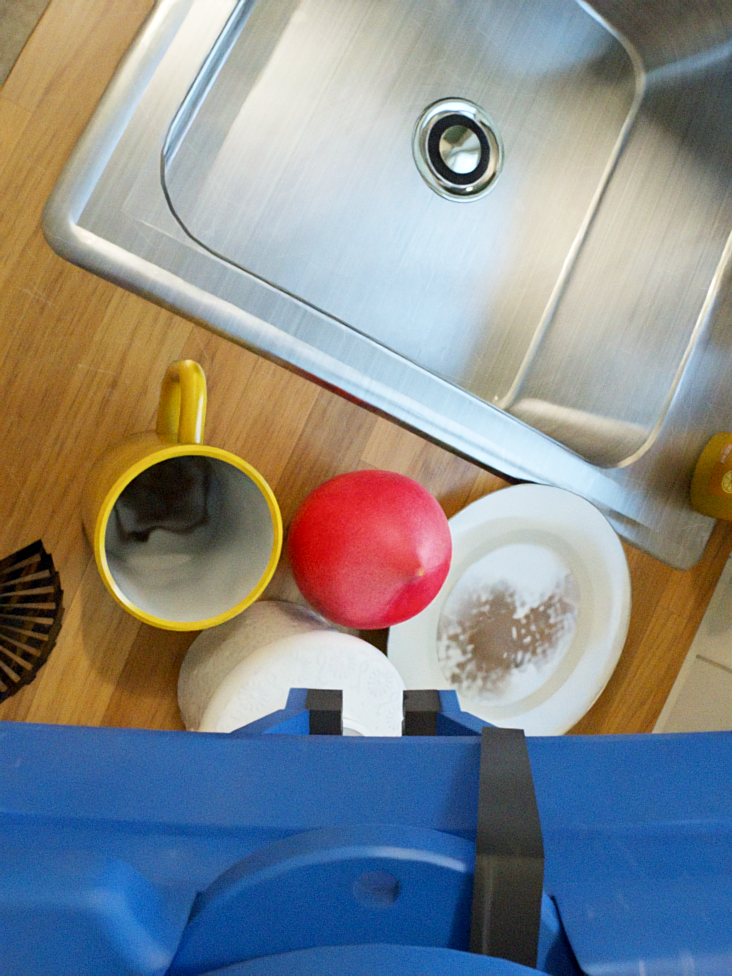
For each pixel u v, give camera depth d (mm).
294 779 145
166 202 391
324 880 102
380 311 639
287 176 586
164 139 385
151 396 408
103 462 374
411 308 650
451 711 198
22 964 95
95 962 95
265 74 564
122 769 146
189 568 413
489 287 679
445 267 657
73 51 359
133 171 381
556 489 514
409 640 488
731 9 605
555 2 658
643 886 113
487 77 643
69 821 129
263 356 429
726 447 564
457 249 659
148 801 135
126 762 149
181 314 405
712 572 617
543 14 655
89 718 422
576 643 556
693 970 97
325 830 107
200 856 124
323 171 597
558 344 685
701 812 133
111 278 386
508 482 514
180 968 104
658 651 605
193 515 422
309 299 611
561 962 105
